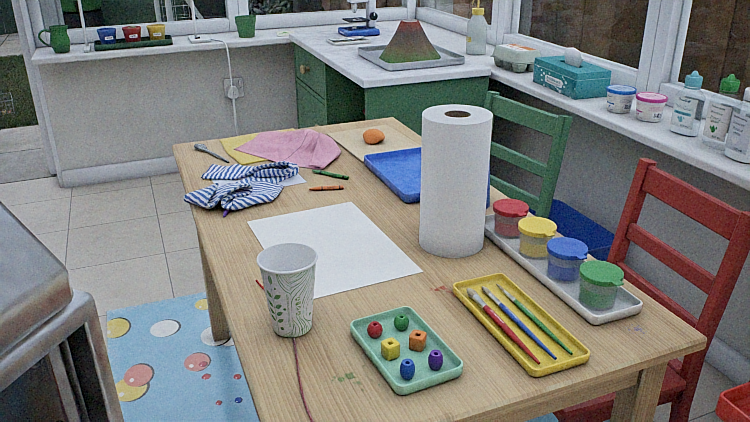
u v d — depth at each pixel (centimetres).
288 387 77.3
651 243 124.2
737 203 152.9
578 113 172.9
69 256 220.9
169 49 252.1
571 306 91.8
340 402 74.9
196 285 203.8
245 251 108.1
